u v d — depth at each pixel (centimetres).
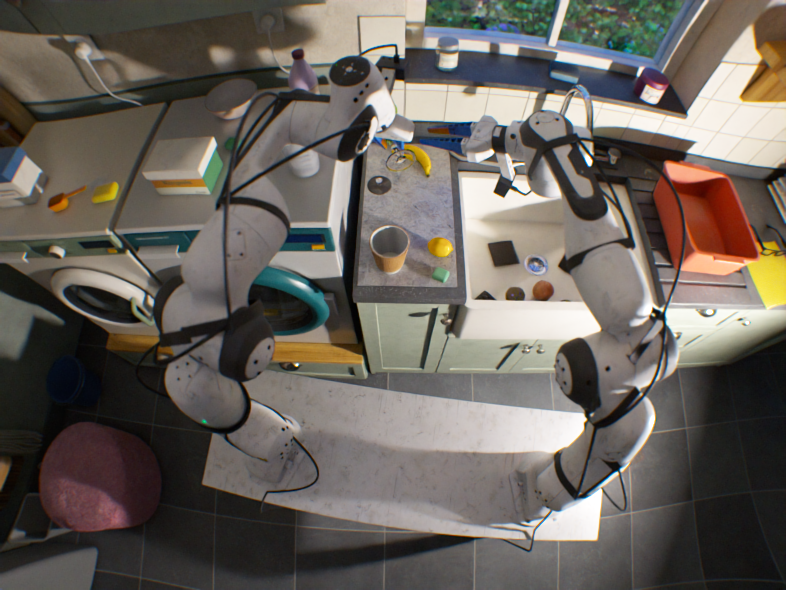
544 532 104.5
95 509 134.0
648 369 57.3
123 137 107.4
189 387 58.2
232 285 54.0
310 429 117.0
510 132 81.2
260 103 110.6
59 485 134.0
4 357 147.7
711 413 187.1
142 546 158.1
